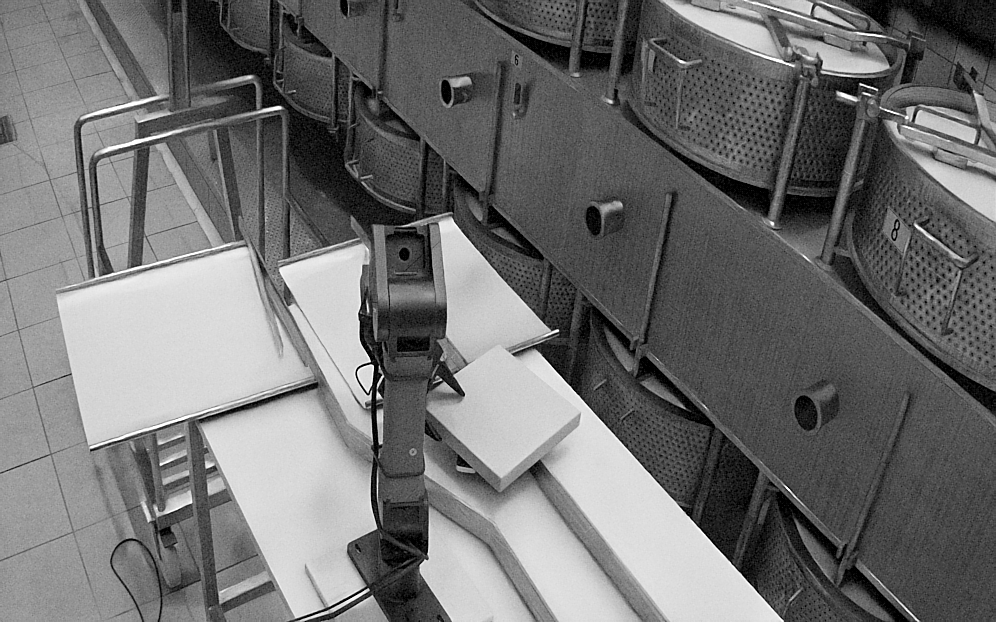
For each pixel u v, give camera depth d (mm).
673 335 2171
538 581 1351
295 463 1467
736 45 1786
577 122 2315
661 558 1410
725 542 2608
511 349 1719
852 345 1730
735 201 1923
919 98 1822
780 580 1971
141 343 1628
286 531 1360
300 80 3644
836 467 1819
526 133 2507
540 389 1548
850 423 1768
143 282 1755
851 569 1884
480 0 2482
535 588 1285
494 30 2532
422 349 1109
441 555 1349
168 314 1698
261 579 2008
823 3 2030
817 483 1871
